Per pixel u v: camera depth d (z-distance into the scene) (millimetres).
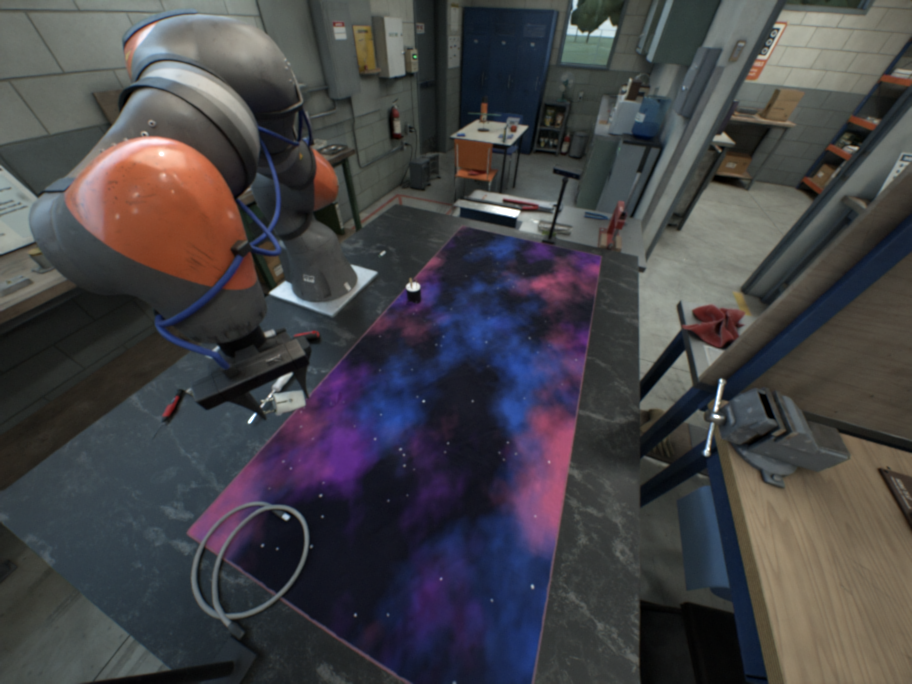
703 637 879
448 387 867
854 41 3727
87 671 1036
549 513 650
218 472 685
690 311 1117
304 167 769
